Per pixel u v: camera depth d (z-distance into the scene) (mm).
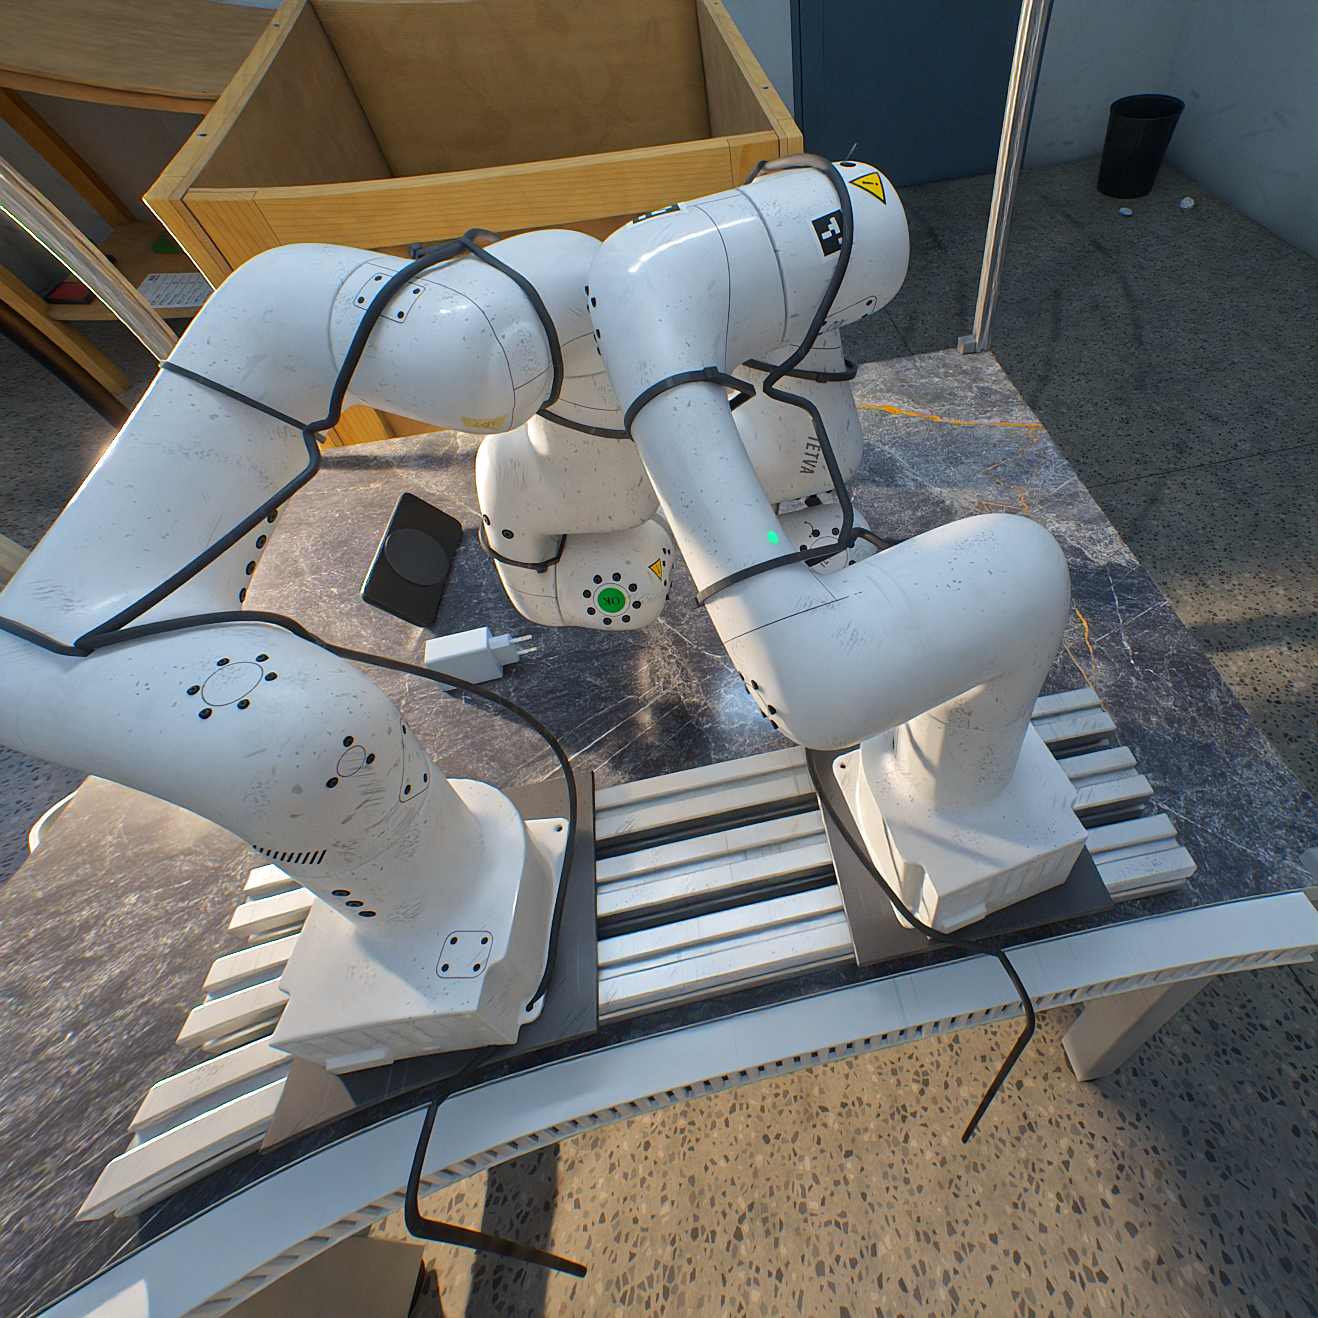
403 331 369
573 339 435
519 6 1421
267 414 414
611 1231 1044
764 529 342
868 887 542
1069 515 841
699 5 1421
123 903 624
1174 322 2388
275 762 333
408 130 1514
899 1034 556
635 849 607
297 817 349
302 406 423
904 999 539
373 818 383
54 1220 522
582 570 573
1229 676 1534
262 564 859
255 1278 515
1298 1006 1169
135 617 360
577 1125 538
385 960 458
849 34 2745
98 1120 544
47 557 375
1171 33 2991
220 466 404
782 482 528
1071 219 2890
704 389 349
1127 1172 1057
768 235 373
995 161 3166
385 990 448
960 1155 1066
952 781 469
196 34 2213
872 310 421
